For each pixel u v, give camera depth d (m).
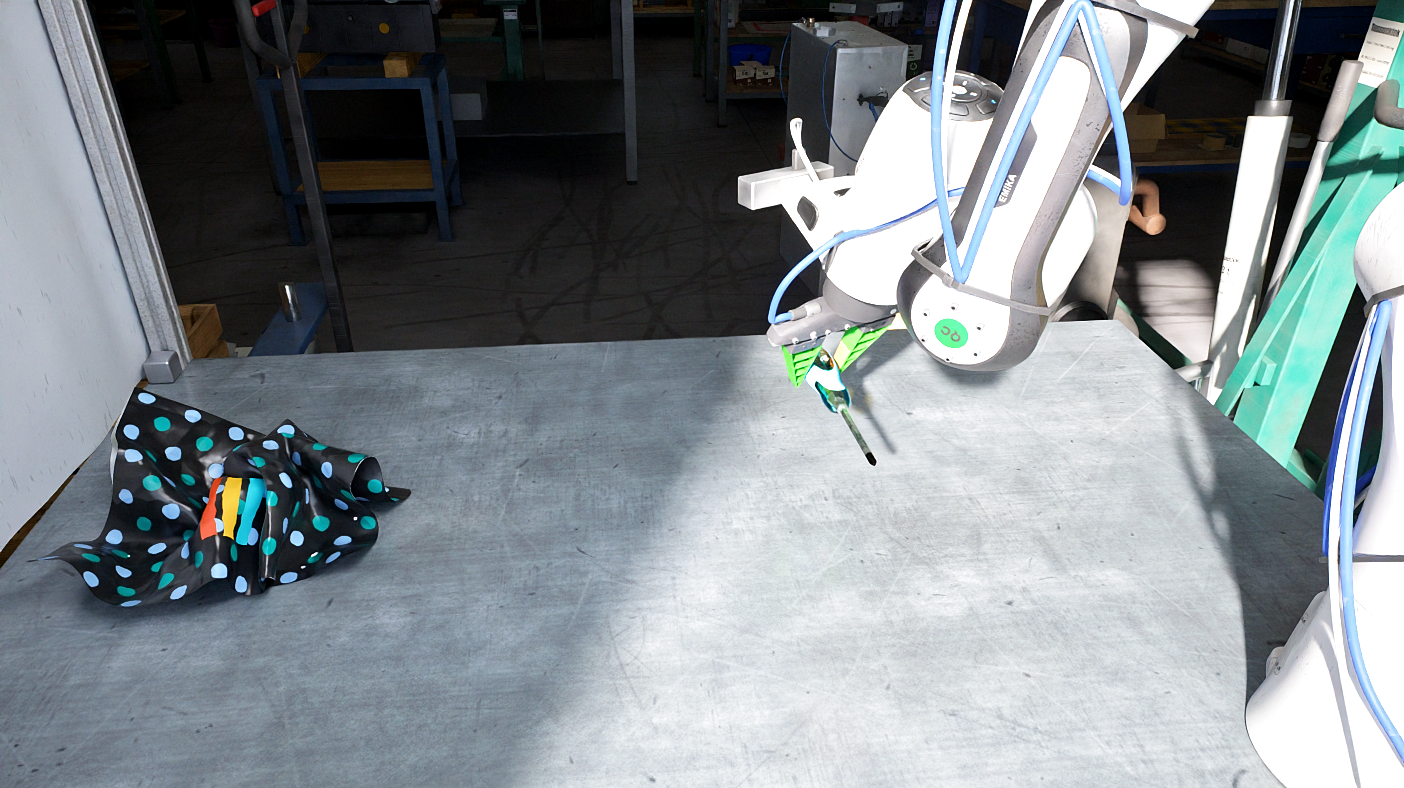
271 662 0.735
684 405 1.067
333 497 0.860
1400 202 0.563
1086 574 0.827
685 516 0.893
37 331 0.899
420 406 1.062
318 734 0.676
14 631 0.763
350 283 3.448
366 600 0.794
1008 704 0.703
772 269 3.585
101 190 1.019
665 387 1.102
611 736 0.675
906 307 0.657
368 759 0.658
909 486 0.937
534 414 1.049
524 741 0.671
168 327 1.101
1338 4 3.651
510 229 3.931
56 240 0.945
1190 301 3.352
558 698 0.705
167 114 5.446
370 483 0.867
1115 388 1.106
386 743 0.670
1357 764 0.599
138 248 1.053
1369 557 0.578
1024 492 0.929
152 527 0.851
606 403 1.070
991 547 0.857
